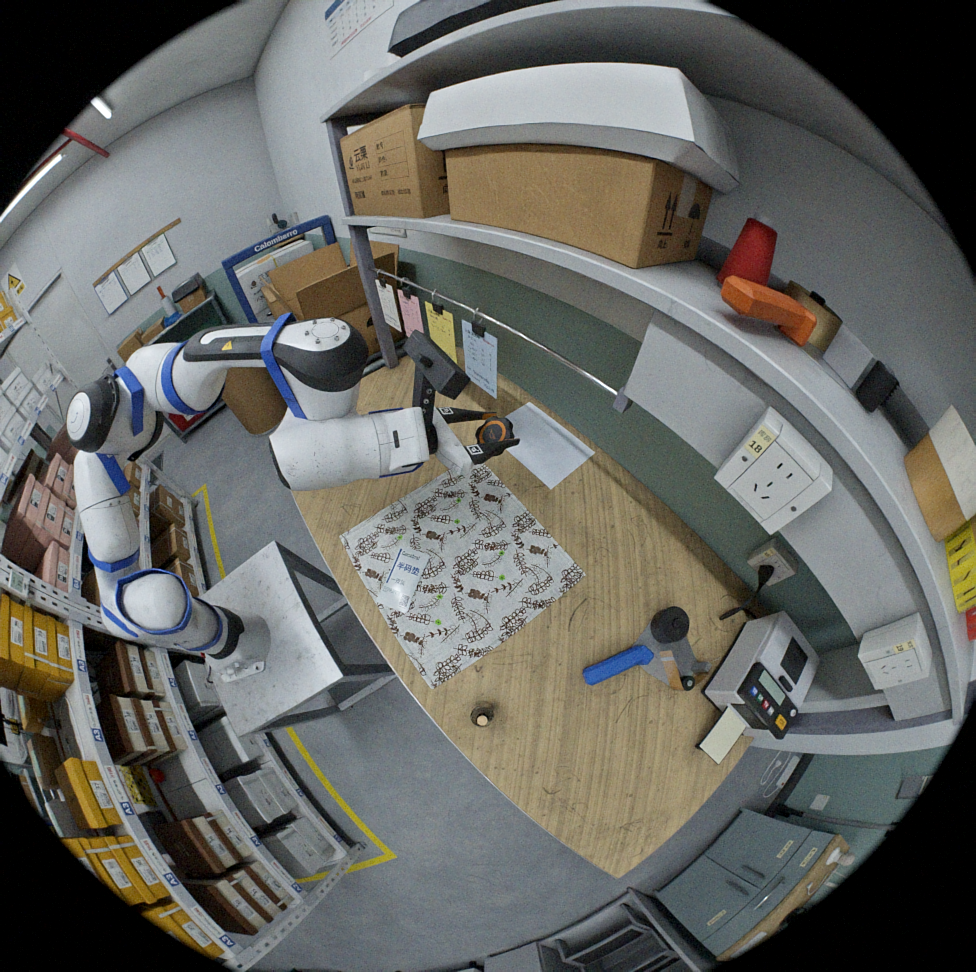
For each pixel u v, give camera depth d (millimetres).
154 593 281
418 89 215
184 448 1992
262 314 1443
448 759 960
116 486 279
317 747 961
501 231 293
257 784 631
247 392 1649
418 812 810
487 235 301
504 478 720
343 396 344
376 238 942
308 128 618
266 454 1858
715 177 137
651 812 302
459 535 651
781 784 513
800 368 152
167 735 452
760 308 146
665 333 233
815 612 361
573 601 565
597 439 755
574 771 386
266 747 840
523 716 456
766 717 272
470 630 547
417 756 967
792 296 174
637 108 85
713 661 460
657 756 375
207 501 1681
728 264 198
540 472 724
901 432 119
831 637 320
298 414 351
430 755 970
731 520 513
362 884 518
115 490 276
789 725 244
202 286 1478
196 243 1232
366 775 904
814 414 137
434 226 352
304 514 693
